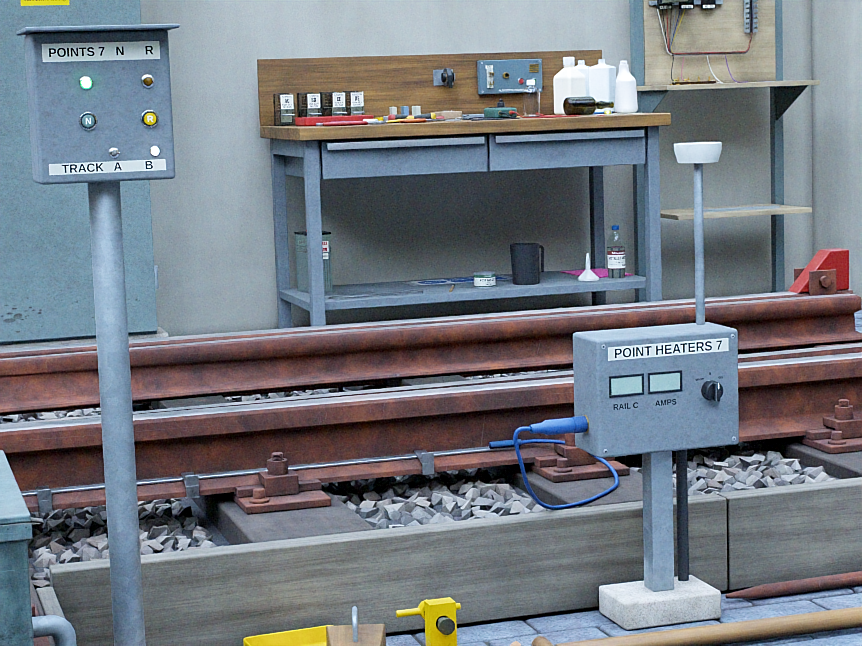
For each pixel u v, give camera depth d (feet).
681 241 24.680
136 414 11.142
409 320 15.214
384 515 10.943
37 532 11.201
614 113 22.506
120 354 8.944
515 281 22.133
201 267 22.730
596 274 22.907
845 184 24.323
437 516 10.561
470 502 11.189
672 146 24.479
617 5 24.009
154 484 11.080
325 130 20.490
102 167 8.690
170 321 22.690
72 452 10.971
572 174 24.089
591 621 10.243
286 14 22.690
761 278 25.110
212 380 14.302
